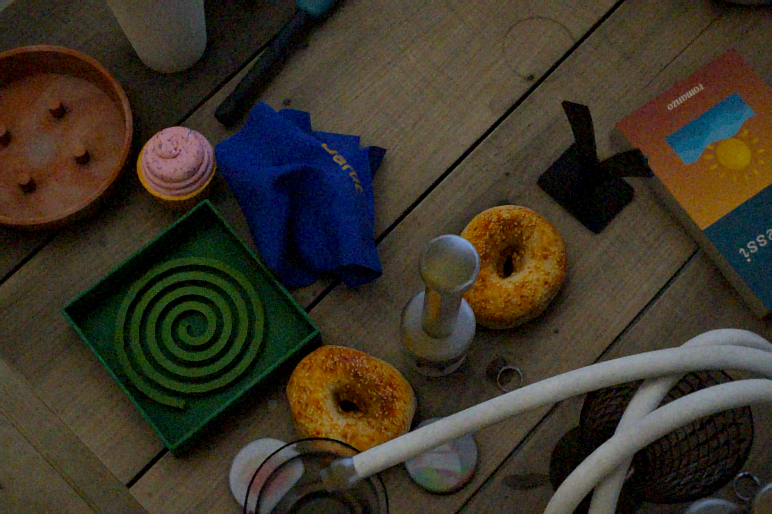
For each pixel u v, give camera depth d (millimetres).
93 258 897
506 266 895
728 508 774
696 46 959
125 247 900
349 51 957
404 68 952
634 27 965
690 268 894
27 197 907
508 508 833
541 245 863
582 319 881
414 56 956
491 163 924
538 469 843
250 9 971
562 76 950
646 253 898
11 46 959
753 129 910
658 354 666
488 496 836
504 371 867
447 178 920
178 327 870
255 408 857
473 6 972
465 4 973
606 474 662
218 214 875
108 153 920
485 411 677
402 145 929
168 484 839
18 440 1604
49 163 917
